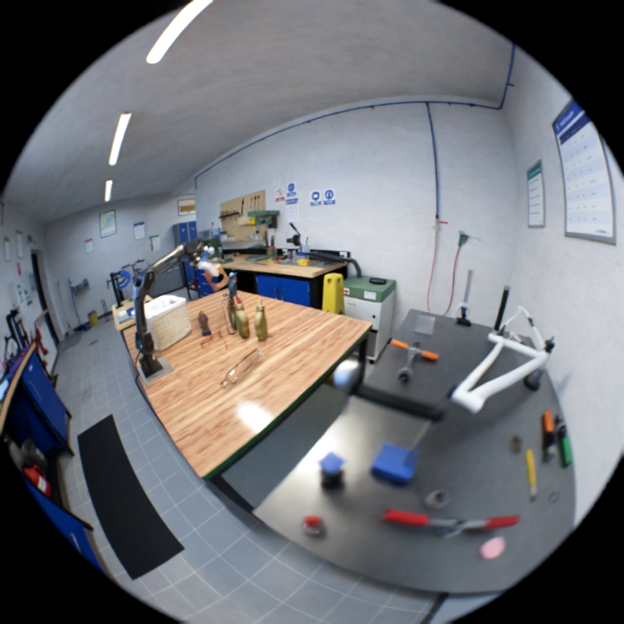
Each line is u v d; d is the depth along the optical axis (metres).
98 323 3.076
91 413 1.076
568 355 0.398
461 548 0.137
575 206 0.289
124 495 0.568
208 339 0.943
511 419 0.392
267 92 1.186
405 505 0.277
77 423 0.884
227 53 0.505
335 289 1.541
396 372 0.689
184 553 0.394
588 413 0.174
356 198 1.948
